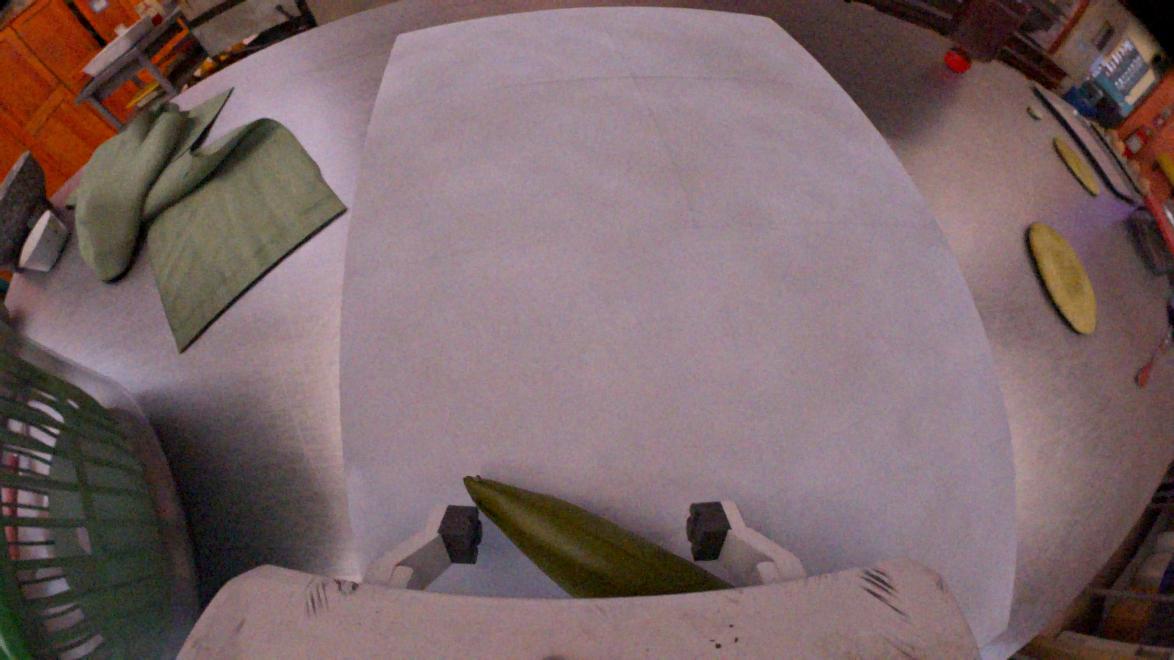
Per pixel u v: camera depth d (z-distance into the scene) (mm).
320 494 160
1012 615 121
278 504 159
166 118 206
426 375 172
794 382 165
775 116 207
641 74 218
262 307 185
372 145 210
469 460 162
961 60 221
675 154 198
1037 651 617
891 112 213
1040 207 193
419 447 164
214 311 184
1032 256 180
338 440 166
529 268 182
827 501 152
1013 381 159
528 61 226
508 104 213
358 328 178
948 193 192
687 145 199
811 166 195
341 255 190
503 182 196
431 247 187
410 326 177
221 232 198
